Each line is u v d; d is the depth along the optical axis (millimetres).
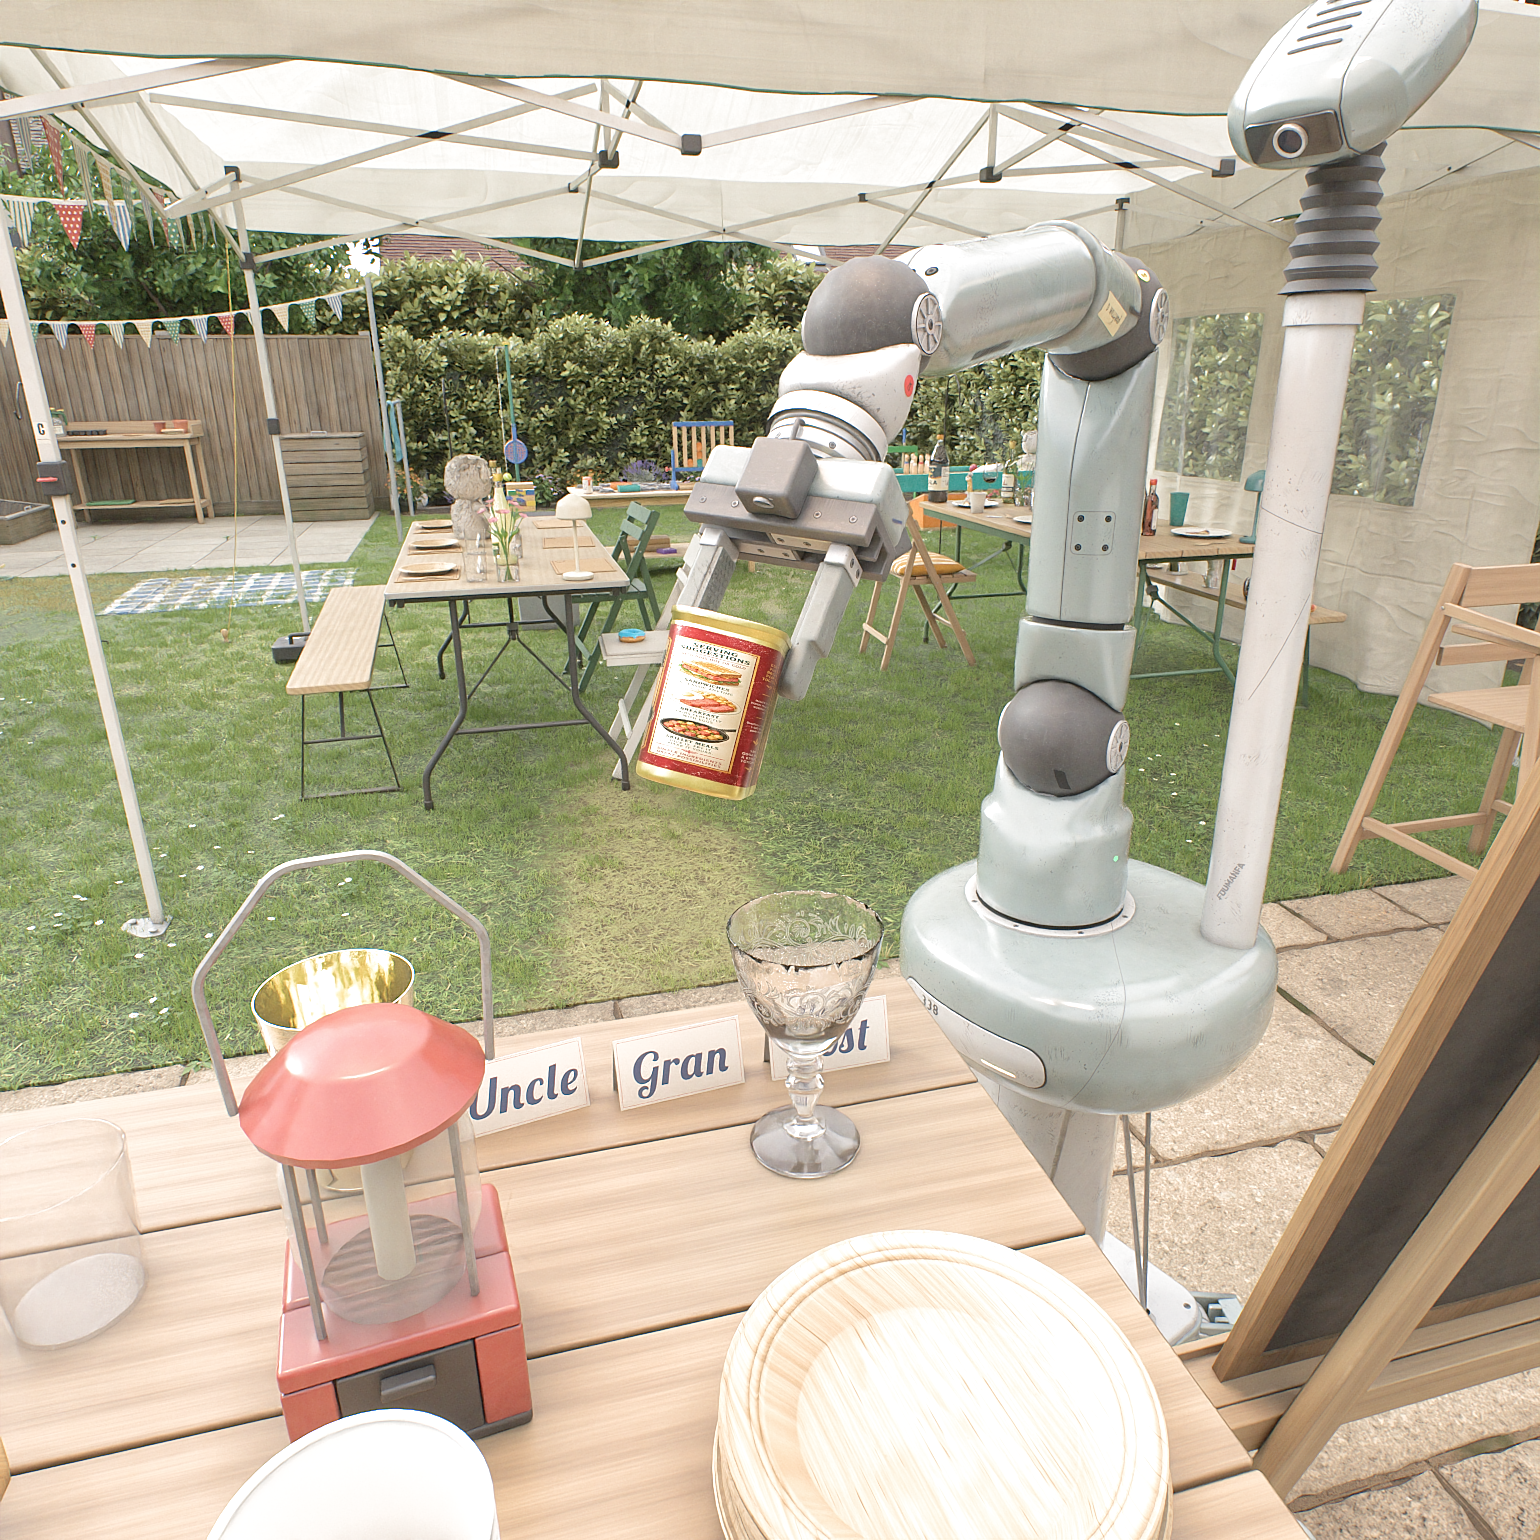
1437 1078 621
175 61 3440
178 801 3645
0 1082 2210
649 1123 726
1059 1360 499
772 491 552
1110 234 5968
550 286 14843
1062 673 1022
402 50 2339
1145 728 4306
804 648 553
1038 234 756
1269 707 945
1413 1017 580
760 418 12785
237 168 4791
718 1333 566
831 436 576
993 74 2674
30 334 2364
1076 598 978
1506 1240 782
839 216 5566
